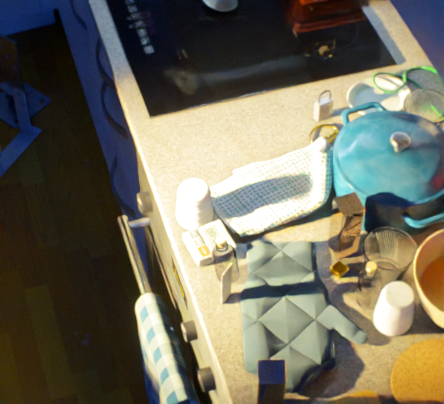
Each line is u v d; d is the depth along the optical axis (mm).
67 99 3256
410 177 1709
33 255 2868
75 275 2826
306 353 1613
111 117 2271
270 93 1997
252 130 1935
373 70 2040
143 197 1939
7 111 3217
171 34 2097
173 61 2046
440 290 1650
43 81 3310
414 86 2012
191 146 1909
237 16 2133
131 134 2181
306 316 1664
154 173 1868
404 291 1614
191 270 1732
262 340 1630
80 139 3146
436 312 1580
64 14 3105
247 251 1751
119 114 2307
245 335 1642
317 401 1575
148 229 2096
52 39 3439
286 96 1992
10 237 2908
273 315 1664
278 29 2107
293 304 1678
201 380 1701
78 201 2992
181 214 1768
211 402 1812
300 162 1854
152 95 1985
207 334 1654
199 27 2111
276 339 1635
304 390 1587
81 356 2662
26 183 3035
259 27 2111
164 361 1820
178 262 1773
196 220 1764
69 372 2632
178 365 1817
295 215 1778
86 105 3238
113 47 2082
